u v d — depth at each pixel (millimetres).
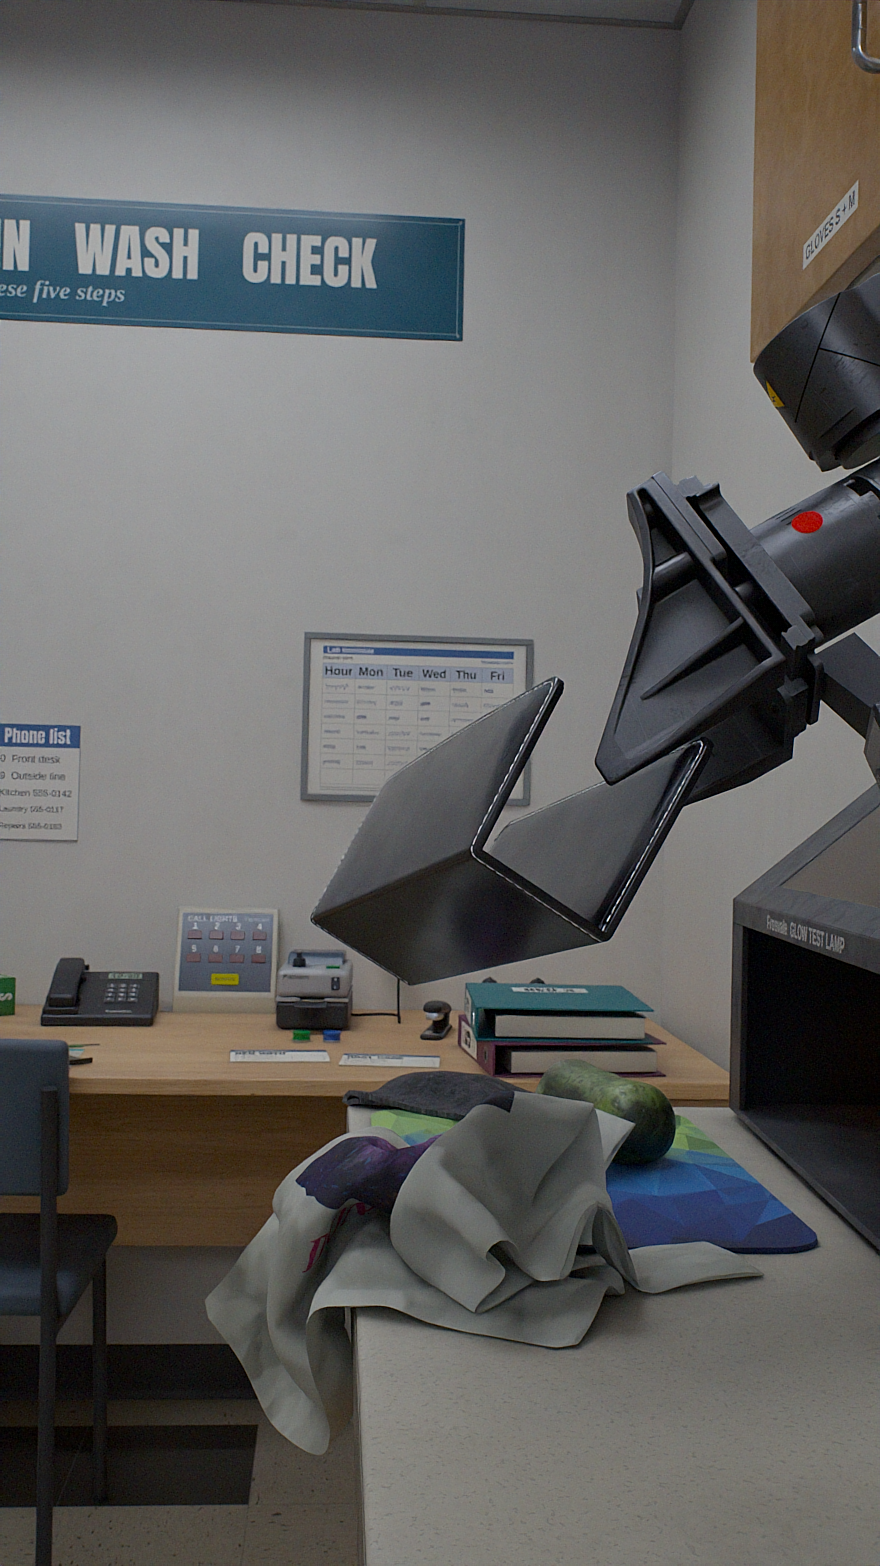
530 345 2845
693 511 573
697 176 2711
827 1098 1103
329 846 2798
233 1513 2311
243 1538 2233
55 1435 2579
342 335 2817
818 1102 1103
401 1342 621
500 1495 485
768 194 1094
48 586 2767
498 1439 528
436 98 2839
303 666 2795
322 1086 2066
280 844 2792
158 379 2790
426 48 2840
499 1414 550
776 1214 822
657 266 2866
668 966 2784
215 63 2808
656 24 2859
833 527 583
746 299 2356
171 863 2775
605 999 2242
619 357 2857
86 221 2782
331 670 2802
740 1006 1075
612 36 2868
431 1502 479
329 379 2814
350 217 2820
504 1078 2103
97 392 2781
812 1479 502
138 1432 2599
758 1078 1102
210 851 2781
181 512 2789
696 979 2568
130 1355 2750
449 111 2841
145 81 2798
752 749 608
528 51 2855
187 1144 2603
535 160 2852
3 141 2776
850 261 921
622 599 2850
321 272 2814
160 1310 2759
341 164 2823
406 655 2813
